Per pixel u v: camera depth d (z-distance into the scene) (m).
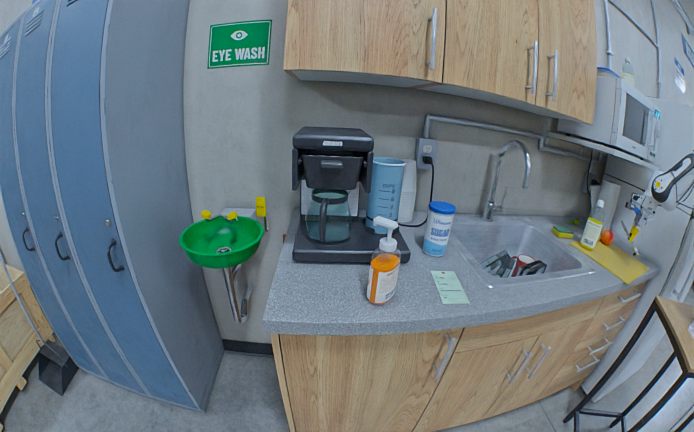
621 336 0.833
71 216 0.564
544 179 1.132
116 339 0.759
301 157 0.655
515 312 0.570
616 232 0.991
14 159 0.451
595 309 0.699
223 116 0.943
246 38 0.840
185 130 0.945
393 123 1.003
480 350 0.671
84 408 0.690
